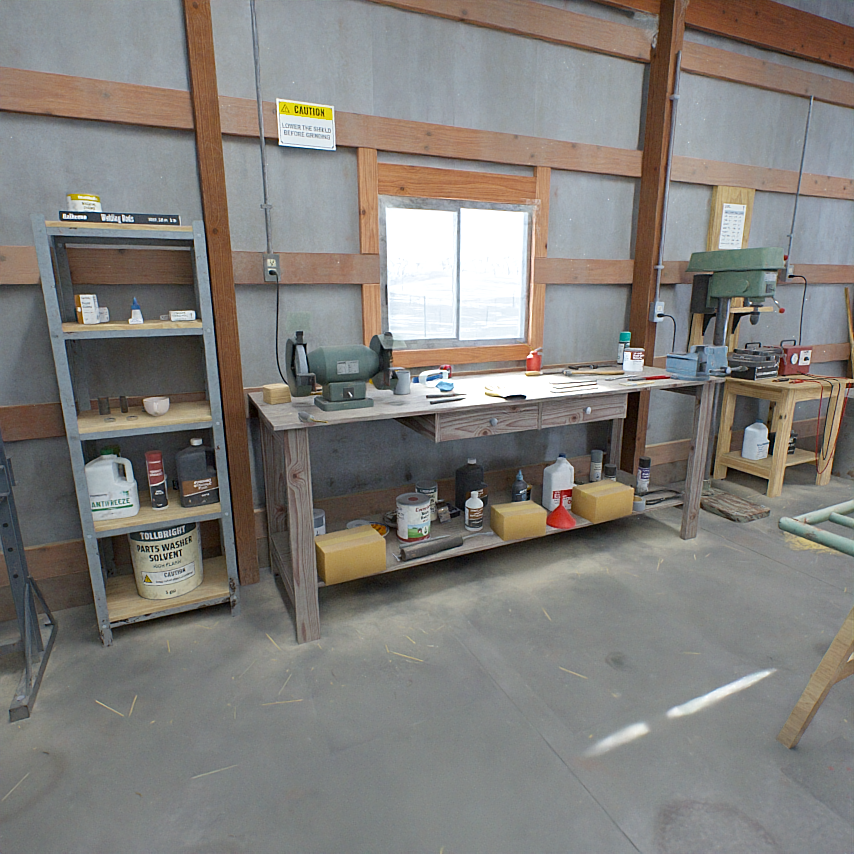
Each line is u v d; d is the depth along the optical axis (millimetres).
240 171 2341
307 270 2507
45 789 1514
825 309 4257
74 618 2310
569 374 2867
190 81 2131
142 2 2079
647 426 3706
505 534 2499
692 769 1562
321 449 2761
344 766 1581
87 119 2067
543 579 2595
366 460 2879
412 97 2580
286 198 2441
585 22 2830
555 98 2894
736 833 1378
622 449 3551
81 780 1541
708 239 3560
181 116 2175
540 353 3051
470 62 2661
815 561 2748
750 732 1691
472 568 2703
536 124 2880
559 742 1659
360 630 2214
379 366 2225
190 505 2192
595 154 3026
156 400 2171
